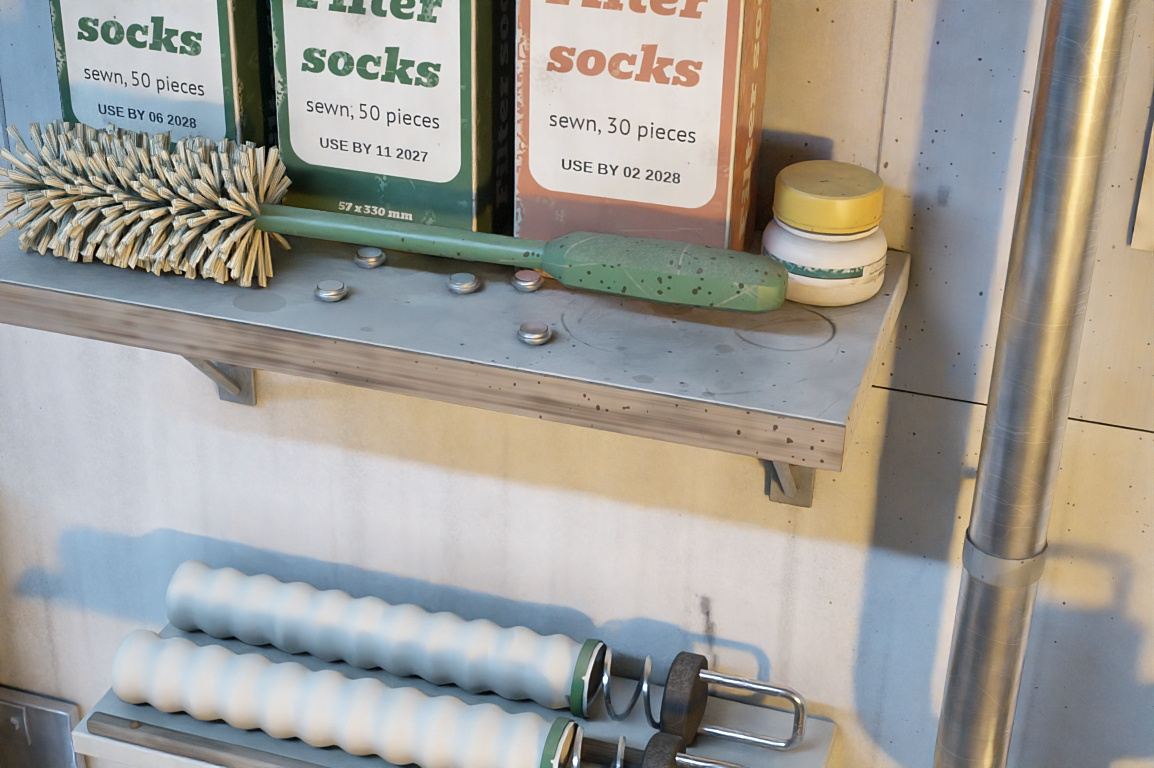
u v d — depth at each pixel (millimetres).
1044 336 812
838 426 752
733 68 799
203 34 877
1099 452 933
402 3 835
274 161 849
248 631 1088
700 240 841
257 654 1037
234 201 844
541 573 1081
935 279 917
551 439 1035
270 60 912
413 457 1071
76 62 910
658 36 802
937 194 896
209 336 832
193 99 896
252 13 886
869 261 845
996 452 848
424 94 853
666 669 1084
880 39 870
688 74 806
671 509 1031
